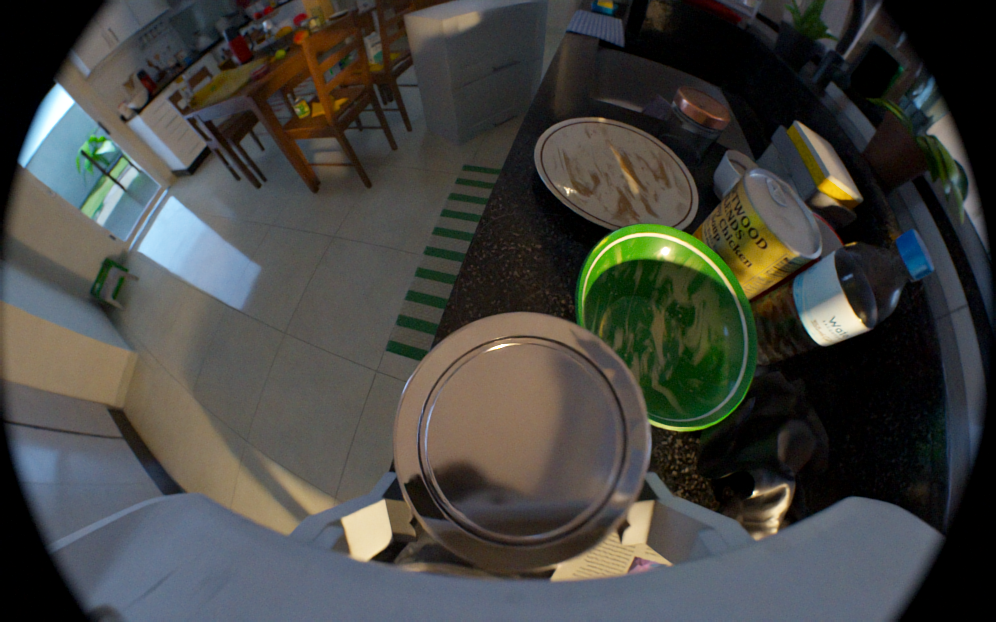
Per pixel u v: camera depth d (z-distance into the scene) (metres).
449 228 1.344
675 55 0.452
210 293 1.284
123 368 1.024
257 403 1.066
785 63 0.258
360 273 1.278
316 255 1.328
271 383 1.100
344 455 1.000
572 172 0.274
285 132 1.097
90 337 0.763
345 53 0.876
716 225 0.174
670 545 0.059
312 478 0.962
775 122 0.326
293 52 0.898
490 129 1.631
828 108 0.197
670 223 0.239
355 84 1.334
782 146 0.221
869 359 0.154
